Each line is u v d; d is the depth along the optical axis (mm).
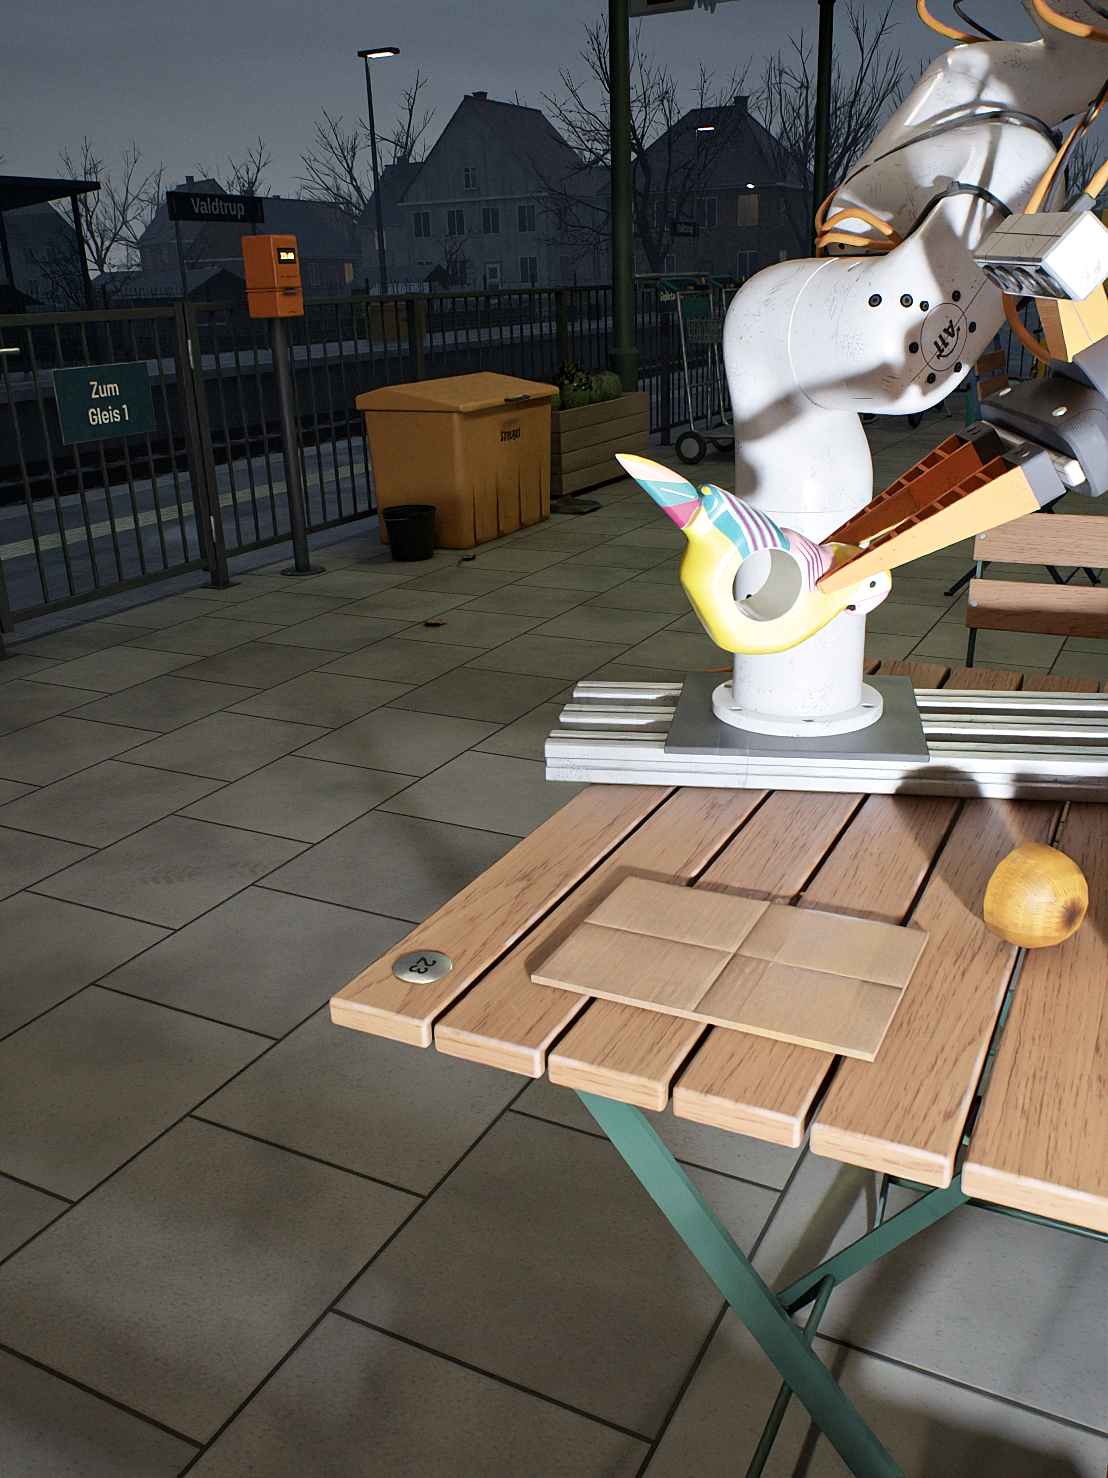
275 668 3814
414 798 2811
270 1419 1277
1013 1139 525
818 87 9837
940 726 911
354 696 3527
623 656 3811
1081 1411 1254
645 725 951
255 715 3398
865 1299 1400
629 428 7054
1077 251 488
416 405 5249
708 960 662
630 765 904
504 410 5503
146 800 2852
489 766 2981
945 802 858
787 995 627
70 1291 1451
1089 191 532
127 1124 1740
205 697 3564
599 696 1014
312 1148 1678
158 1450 1247
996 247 549
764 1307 703
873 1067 576
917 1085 562
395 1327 1385
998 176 751
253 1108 1764
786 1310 1375
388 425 5365
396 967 672
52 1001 2050
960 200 747
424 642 4035
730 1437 1240
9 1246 1523
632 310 7208
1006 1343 1336
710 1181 1591
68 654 4042
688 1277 1439
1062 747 863
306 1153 1668
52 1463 1237
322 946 2192
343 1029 1945
